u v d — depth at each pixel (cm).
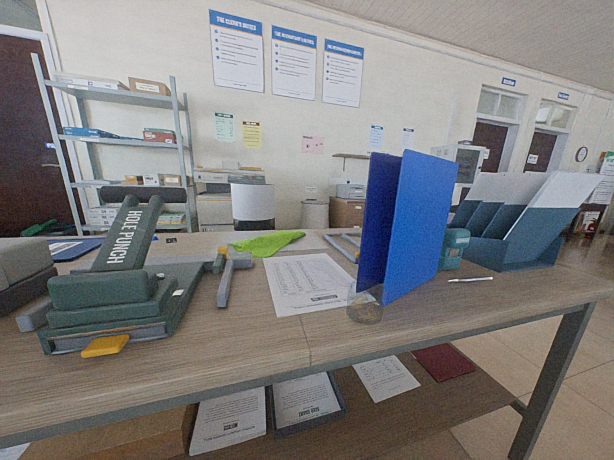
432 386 81.0
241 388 33.5
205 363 28.1
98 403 23.8
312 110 258.2
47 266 42.3
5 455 55.3
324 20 236.9
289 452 59.7
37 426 22.5
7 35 174.8
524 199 62.8
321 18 234.8
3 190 197.7
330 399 73.9
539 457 81.6
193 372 26.8
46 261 42.1
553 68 335.2
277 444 61.4
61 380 25.0
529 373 118.5
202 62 215.8
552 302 47.6
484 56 306.8
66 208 214.4
